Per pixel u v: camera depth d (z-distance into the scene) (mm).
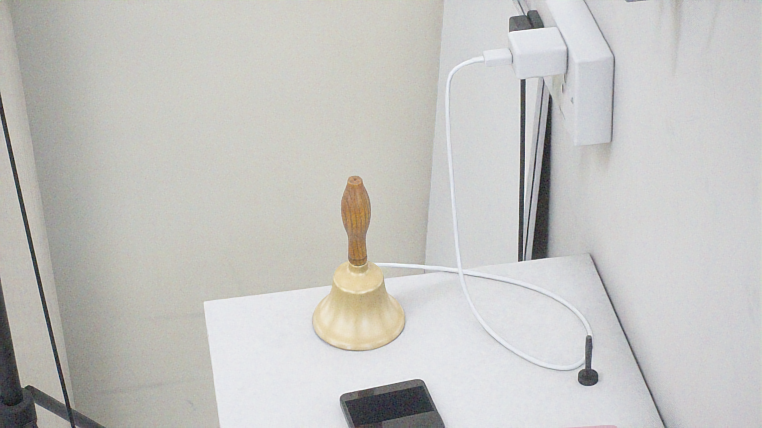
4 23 2187
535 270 1760
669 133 1453
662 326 1547
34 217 2337
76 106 2364
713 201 1356
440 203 2387
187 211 2475
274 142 2437
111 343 2573
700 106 1360
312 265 2553
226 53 2355
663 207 1498
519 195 1815
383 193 2507
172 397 2640
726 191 1321
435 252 2436
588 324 1683
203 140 2419
